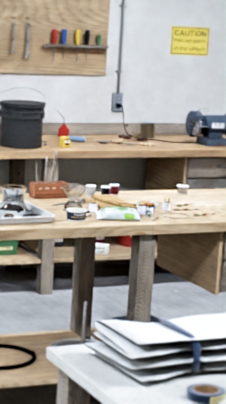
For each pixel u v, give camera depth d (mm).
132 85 7986
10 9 7494
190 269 5576
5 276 7664
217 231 5226
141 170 8142
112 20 7830
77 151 7134
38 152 7028
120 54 7879
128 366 3390
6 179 7735
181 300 7332
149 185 7995
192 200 5703
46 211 5070
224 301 7364
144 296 5180
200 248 5485
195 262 5531
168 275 7947
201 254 5478
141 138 7779
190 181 7565
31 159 7782
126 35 7894
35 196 5499
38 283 7282
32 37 7595
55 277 7717
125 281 7721
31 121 7050
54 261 7269
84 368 3510
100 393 3332
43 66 7667
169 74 8088
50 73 7697
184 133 8199
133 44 7929
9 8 7490
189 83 8167
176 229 5135
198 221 5201
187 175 7554
